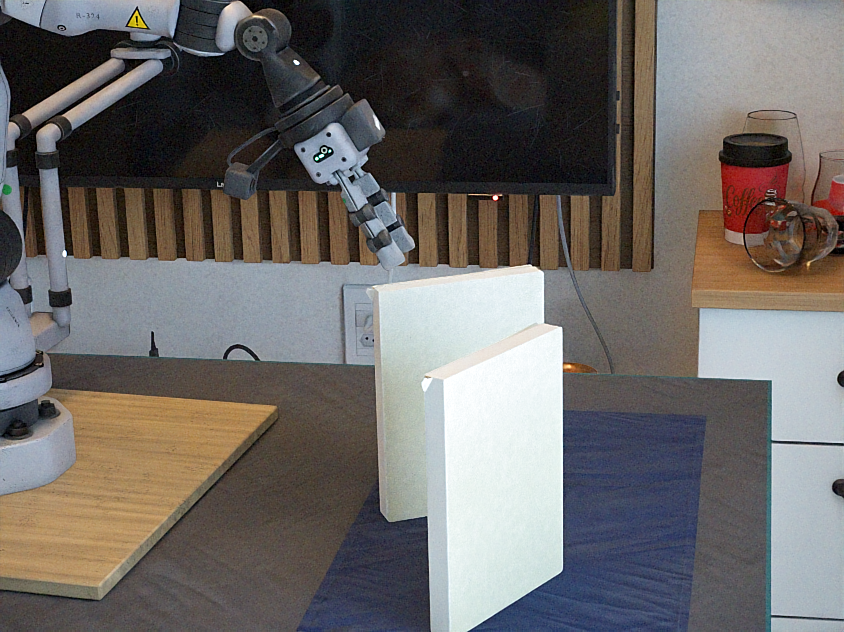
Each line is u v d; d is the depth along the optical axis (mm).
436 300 1500
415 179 2180
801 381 1997
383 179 2187
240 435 1712
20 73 2225
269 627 1370
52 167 1729
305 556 1488
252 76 2175
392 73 2144
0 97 1530
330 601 1407
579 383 1869
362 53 2143
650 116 2260
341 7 2130
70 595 1423
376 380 1519
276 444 1728
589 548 1487
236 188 1527
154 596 1425
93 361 1977
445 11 2110
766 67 2243
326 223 2394
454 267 2368
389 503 1540
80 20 1489
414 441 1531
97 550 1474
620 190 2301
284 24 1489
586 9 2081
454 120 2149
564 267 2368
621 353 2391
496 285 1515
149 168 2234
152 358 1982
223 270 2453
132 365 1961
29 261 2499
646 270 2323
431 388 1283
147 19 1482
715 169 2293
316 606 1400
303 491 1618
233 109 2192
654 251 2340
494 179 2163
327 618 1380
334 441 1732
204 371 1936
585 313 2383
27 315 1632
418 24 2120
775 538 2061
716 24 2237
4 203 1754
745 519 1536
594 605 1389
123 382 1909
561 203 2330
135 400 1811
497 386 1327
